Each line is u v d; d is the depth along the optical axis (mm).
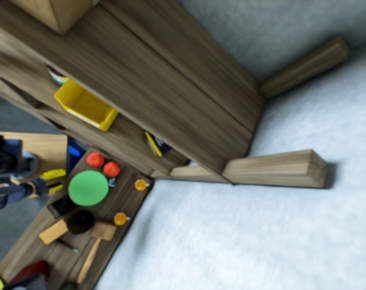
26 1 230
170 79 342
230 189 393
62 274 829
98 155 906
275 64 406
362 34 292
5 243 1334
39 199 1458
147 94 317
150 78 324
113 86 292
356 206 186
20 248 778
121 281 628
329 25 303
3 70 523
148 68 325
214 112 379
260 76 452
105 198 952
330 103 293
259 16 339
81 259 869
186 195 578
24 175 909
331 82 318
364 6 261
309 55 337
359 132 227
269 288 212
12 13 244
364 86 258
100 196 865
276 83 403
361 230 172
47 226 829
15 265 763
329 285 169
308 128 302
